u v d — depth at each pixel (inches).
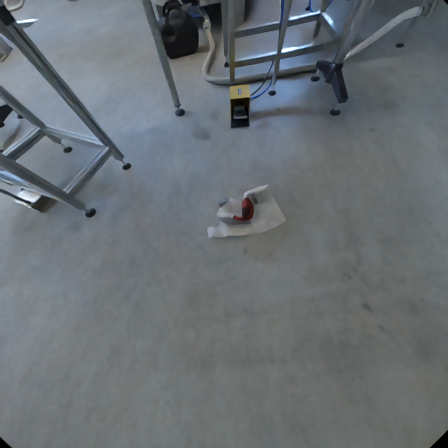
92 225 37.81
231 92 44.49
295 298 28.24
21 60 75.03
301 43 62.63
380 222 32.44
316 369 24.38
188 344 26.84
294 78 54.48
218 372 25.10
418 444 21.04
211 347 26.41
